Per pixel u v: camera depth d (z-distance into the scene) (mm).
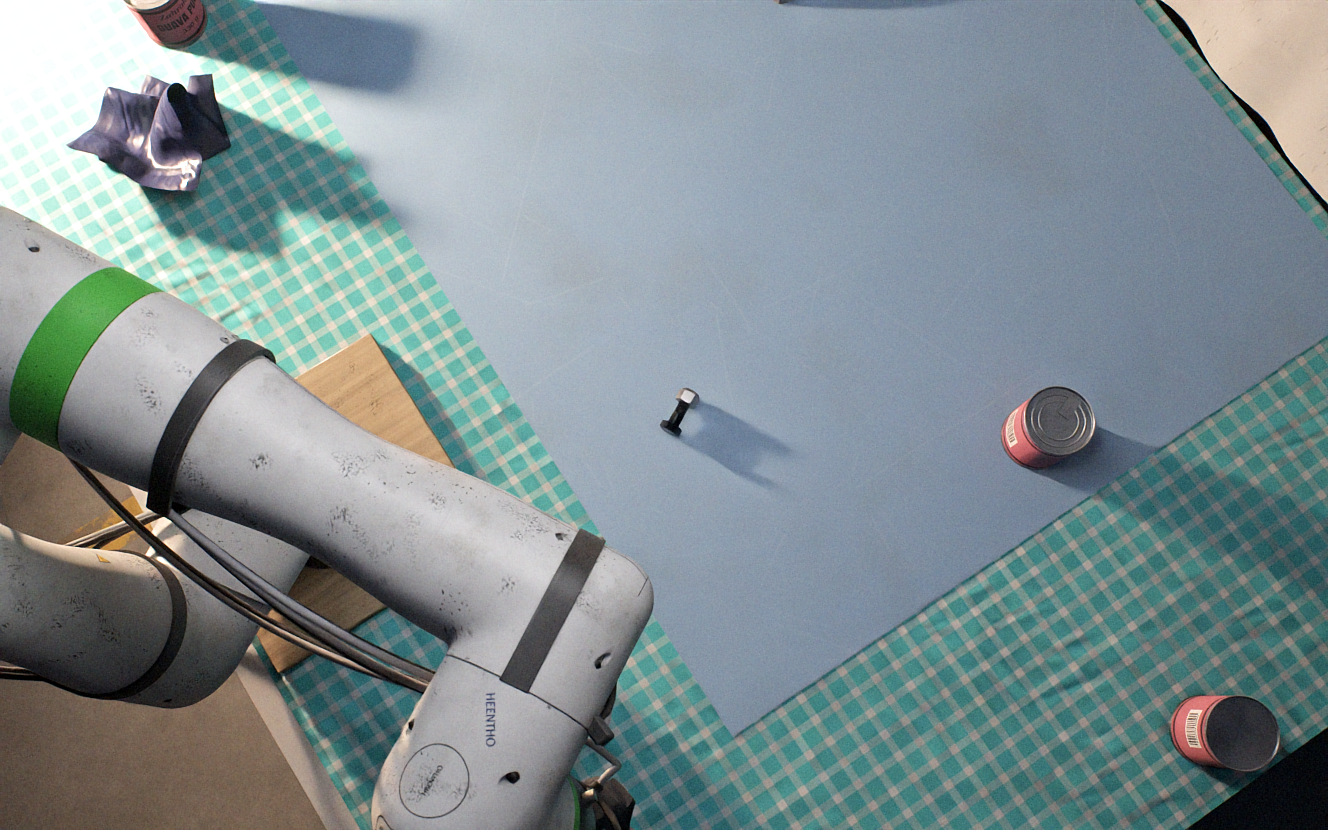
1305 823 2127
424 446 1411
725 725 1367
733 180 1497
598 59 1528
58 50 1528
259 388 797
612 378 1446
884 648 1385
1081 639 1389
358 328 1458
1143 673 1381
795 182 1497
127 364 774
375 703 1371
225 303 1463
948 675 1380
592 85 1521
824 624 1390
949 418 1439
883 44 1534
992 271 1475
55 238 819
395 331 1457
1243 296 1470
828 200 1492
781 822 1347
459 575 776
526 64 1527
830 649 1384
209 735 2148
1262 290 1472
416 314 1462
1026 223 1488
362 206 1489
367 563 788
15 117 1510
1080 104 1519
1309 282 1474
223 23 1537
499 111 1514
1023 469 1427
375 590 800
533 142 1506
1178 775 1359
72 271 796
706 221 1486
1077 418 1348
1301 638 1390
